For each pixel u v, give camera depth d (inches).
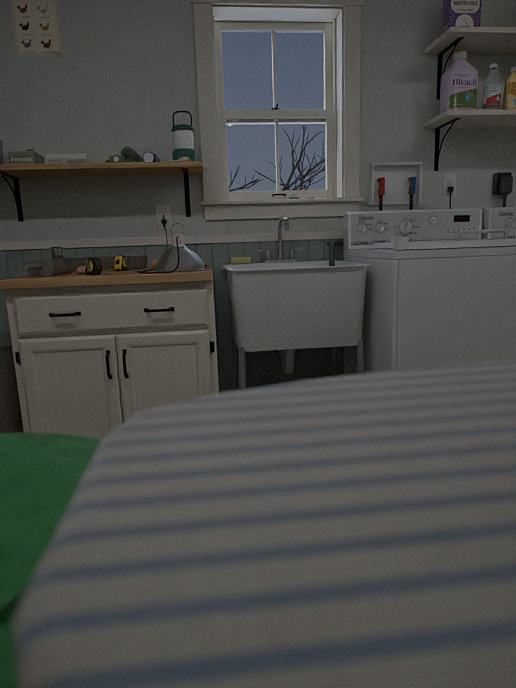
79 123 91.00
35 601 6.04
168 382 78.41
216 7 90.10
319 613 5.62
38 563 13.68
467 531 7.07
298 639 5.26
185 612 5.70
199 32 89.81
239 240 98.07
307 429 11.09
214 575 6.32
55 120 90.44
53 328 74.50
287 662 4.98
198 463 9.56
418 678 4.75
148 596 5.98
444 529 7.14
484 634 5.24
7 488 18.05
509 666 4.85
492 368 15.60
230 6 90.17
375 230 95.17
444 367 15.91
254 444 10.37
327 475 8.89
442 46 92.13
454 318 75.74
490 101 92.27
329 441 10.39
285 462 9.48
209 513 7.78
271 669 4.90
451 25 89.63
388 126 97.49
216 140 93.67
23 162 84.17
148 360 77.37
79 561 6.70
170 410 12.68
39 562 13.72
